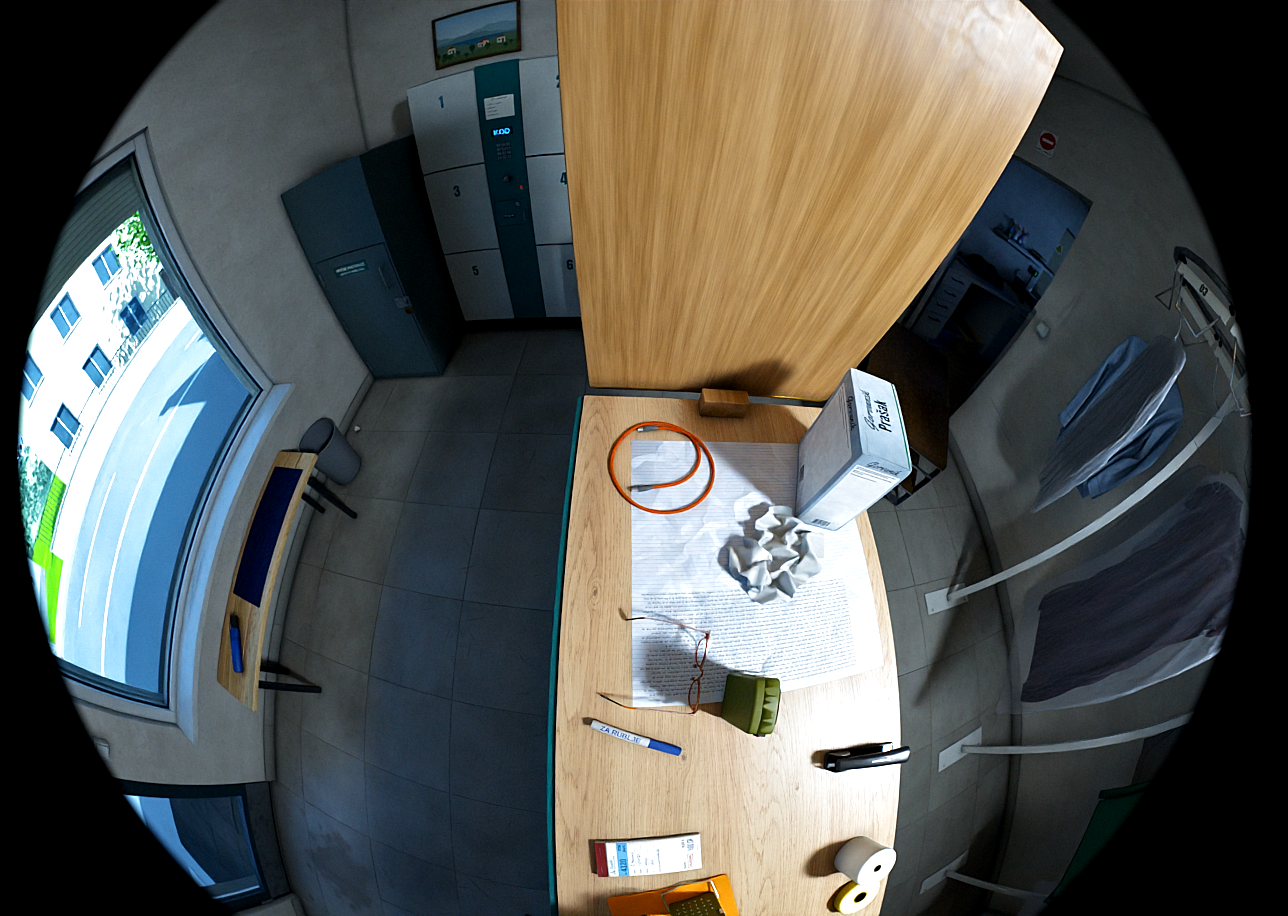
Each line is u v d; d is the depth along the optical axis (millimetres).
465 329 2296
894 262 391
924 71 122
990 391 1502
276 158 654
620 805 334
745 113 243
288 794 521
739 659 470
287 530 960
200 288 558
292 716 810
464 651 1190
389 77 895
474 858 641
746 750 385
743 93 220
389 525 1464
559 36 164
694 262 452
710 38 165
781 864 251
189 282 486
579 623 496
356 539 1400
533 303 2091
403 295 1498
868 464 419
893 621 1287
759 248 418
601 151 298
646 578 542
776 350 626
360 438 1740
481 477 1649
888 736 368
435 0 525
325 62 513
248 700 521
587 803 333
